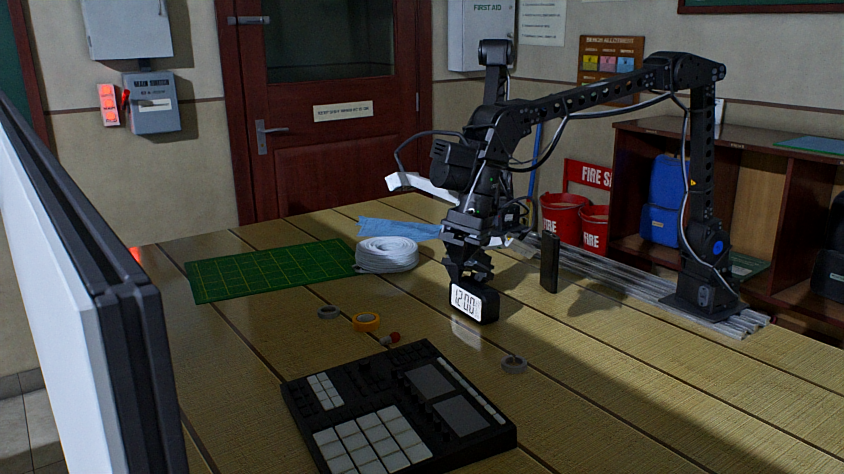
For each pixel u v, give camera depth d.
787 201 2.220
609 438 1.010
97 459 0.264
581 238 3.544
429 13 3.397
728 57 2.654
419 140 3.586
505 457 0.969
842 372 1.188
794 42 2.429
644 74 1.126
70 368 0.298
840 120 2.350
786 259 2.332
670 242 2.748
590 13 3.197
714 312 1.362
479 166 1.008
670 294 1.462
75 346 0.236
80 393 0.271
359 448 0.952
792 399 1.107
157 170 2.824
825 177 2.343
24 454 2.356
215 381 1.180
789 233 2.292
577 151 3.445
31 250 0.410
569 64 3.375
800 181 2.237
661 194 2.804
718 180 2.621
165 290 1.577
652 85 1.142
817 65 2.378
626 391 1.136
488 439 0.955
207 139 2.915
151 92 2.636
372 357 1.193
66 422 0.534
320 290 1.568
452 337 1.332
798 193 2.252
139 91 2.609
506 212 1.888
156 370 0.221
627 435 1.017
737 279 1.376
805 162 2.222
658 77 1.138
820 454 0.969
